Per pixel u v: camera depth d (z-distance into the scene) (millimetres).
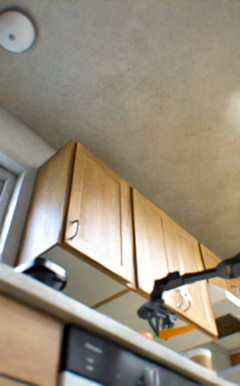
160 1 1819
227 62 2037
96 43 1960
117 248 1742
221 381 1234
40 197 1862
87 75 2085
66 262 1552
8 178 2042
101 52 1994
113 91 2155
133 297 1750
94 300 1767
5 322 746
